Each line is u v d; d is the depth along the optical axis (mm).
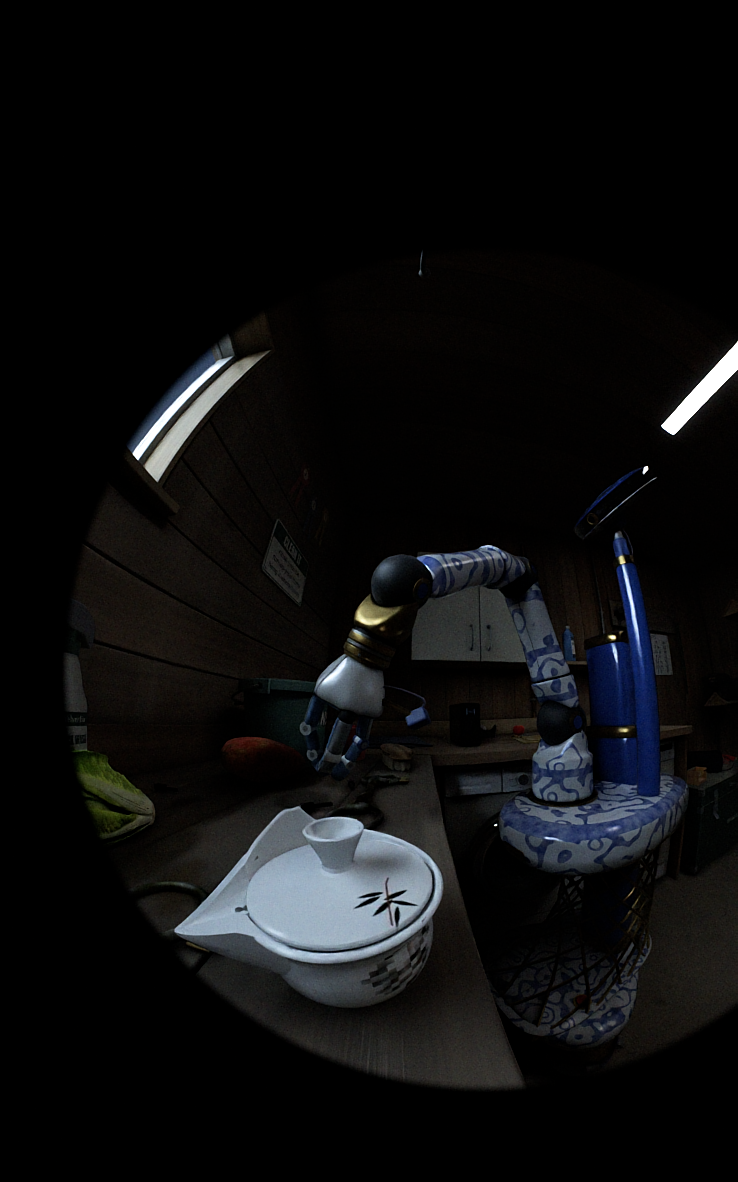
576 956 496
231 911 54
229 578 517
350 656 269
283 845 101
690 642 2150
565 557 1916
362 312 411
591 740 686
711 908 698
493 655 1391
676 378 616
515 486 1466
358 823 101
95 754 80
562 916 668
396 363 662
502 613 1445
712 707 1910
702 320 307
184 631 376
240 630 594
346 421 899
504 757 869
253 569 625
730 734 1934
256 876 72
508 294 401
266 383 383
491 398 874
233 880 65
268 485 597
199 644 428
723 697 1651
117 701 203
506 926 816
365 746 327
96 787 67
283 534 756
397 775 520
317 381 628
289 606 899
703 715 2050
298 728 506
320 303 321
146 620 267
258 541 623
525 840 392
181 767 326
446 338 579
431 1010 58
